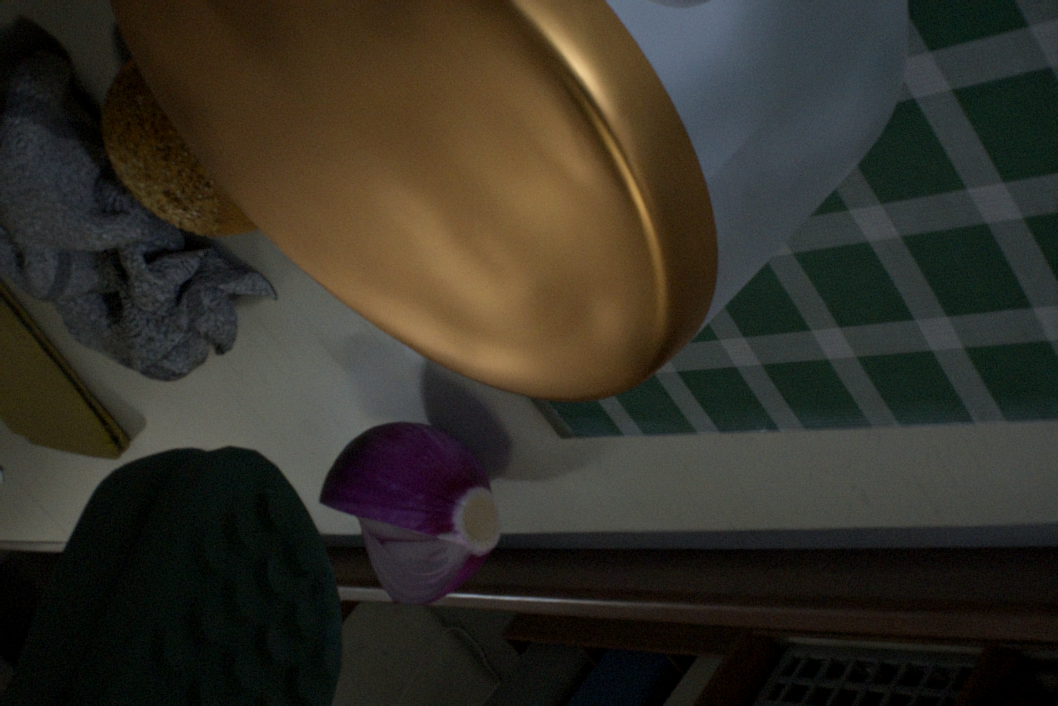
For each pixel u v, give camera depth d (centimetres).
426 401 58.1
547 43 23.7
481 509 54.5
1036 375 35.9
